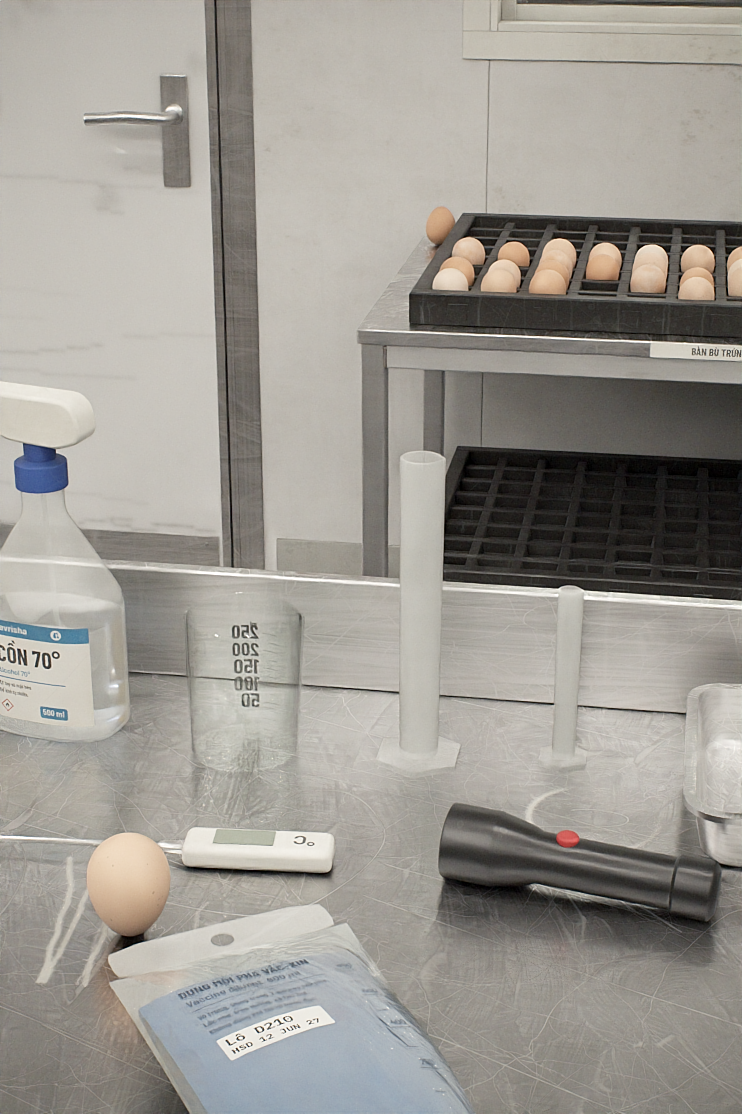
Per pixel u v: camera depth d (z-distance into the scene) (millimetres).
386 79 2730
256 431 2968
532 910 985
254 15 2730
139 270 2899
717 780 1116
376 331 2214
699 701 1137
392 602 1210
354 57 2726
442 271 2244
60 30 2782
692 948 951
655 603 1178
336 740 1170
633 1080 850
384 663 1228
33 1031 886
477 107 2721
